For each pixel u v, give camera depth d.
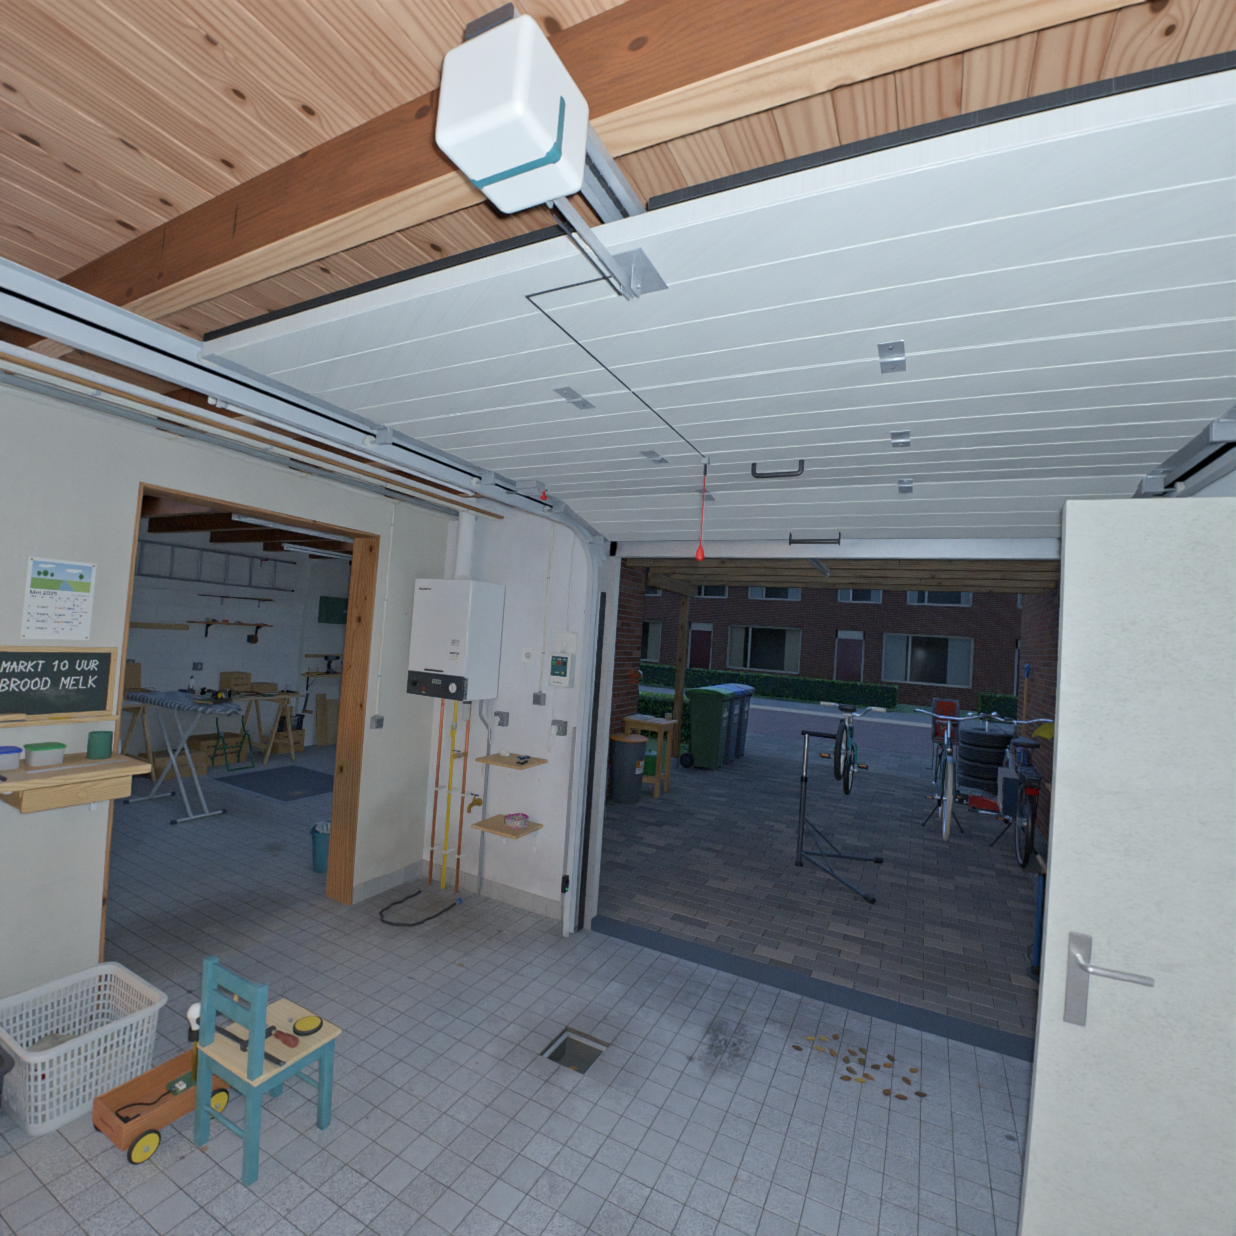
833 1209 1.706
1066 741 1.252
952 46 0.664
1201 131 0.648
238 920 3.131
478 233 1.324
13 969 2.077
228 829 4.435
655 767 6.395
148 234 1.363
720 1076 2.248
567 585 3.564
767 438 1.803
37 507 2.108
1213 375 1.197
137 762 2.184
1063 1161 1.194
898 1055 2.419
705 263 0.981
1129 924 1.180
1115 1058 1.171
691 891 3.960
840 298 1.051
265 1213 1.566
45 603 2.142
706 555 3.189
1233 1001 1.097
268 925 3.109
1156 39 0.778
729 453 1.974
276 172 1.142
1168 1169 1.117
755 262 0.969
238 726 6.788
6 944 2.059
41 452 2.110
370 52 0.896
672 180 1.130
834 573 6.054
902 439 1.712
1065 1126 1.198
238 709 4.548
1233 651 1.138
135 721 5.281
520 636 3.689
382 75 0.936
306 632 7.453
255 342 1.372
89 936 2.290
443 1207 1.637
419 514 3.780
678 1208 1.686
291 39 0.877
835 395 1.461
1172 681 1.178
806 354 1.266
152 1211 1.532
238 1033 1.838
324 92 0.972
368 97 0.979
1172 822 1.162
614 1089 2.147
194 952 2.796
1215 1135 1.090
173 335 1.446
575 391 1.550
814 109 0.950
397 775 3.704
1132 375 1.232
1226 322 1.010
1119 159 0.701
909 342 1.182
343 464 2.743
